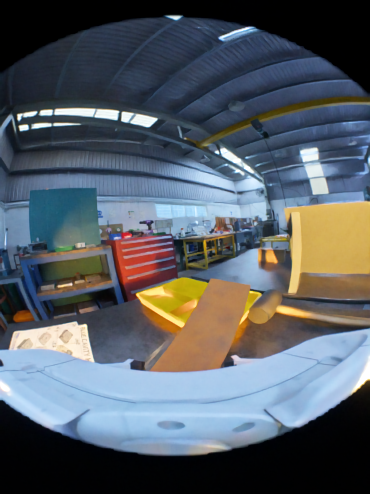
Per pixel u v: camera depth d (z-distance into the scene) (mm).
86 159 3761
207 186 7423
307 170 5208
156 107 2801
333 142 2514
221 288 153
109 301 1375
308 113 1812
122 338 240
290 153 4775
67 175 3447
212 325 112
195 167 6788
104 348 198
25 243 2638
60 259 1031
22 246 2432
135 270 1473
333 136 2151
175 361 82
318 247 296
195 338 102
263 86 1493
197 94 2290
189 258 3632
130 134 4128
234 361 71
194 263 3110
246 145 4849
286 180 6434
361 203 131
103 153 4117
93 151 3877
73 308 1187
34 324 220
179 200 5950
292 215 294
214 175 7895
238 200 9351
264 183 7483
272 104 2173
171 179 5913
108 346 207
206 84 1823
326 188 4602
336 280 255
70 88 1076
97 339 226
